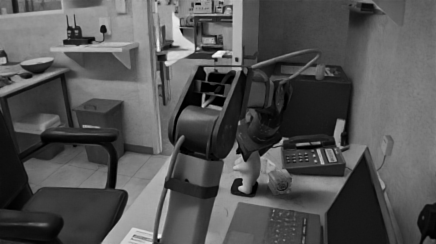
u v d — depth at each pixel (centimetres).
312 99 161.3
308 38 199.6
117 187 219.7
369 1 127.8
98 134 131.3
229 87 42.8
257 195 89.2
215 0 723.7
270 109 67.5
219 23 764.6
